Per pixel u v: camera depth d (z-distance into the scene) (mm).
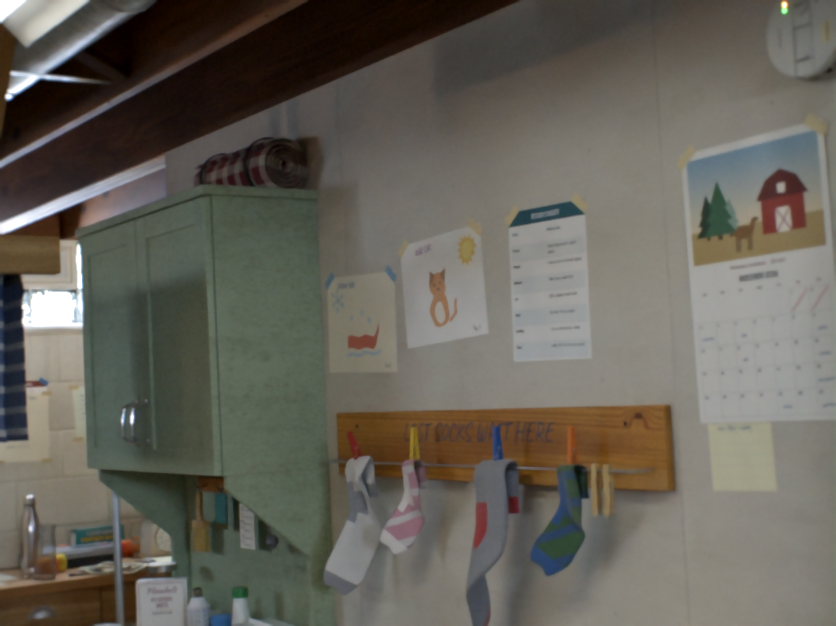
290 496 2962
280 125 3199
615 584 2246
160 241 3103
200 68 3602
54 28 2686
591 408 2262
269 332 2962
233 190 2922
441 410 2628
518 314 2452
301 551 2977
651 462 2145
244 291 2933
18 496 5382
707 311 2064
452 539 2634
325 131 3024
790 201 1928
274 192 2982
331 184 3005
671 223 2130
